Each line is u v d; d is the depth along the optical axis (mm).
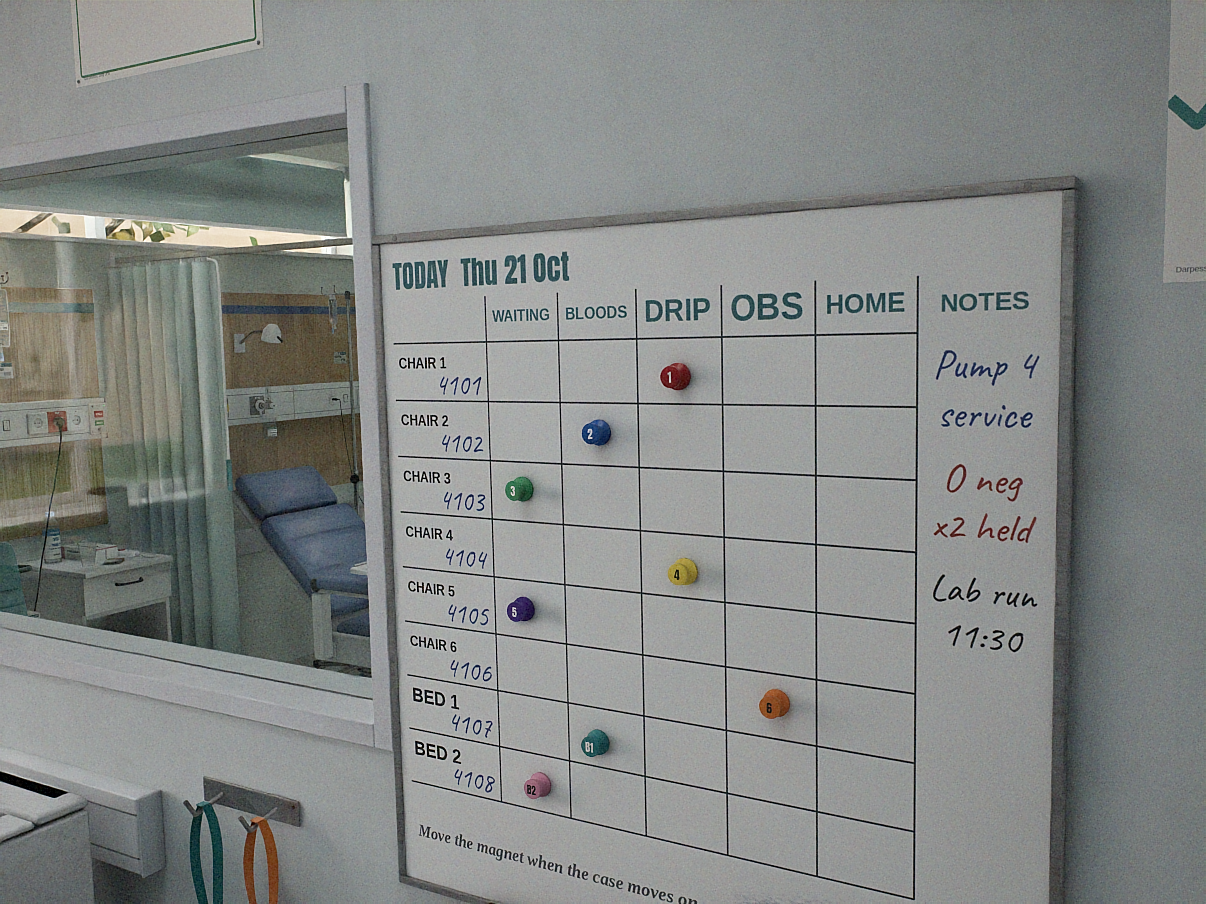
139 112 1750
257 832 1777
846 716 1237
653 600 1348
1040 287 1091
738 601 1290
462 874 1547
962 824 1182
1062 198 1070
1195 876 1085
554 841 1460
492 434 1446
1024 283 1098
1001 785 1158
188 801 1857
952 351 1139
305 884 1732
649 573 1347
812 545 1237
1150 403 1064
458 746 1527
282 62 1587
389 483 1543
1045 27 1078
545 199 1386
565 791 1443
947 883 1197
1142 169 1048
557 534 1409
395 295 1505
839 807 1252
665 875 1378
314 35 1551
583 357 1364
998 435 1124
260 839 1775
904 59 1149
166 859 1902
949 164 1136
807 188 1214
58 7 1825
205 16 1655
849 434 1203
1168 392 1055
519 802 1483
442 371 1477
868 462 1195
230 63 1639
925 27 1135
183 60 1688
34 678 2048
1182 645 1071
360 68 1515
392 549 1553
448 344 1468
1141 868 1109
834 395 1207
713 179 1269
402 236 1484
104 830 1908
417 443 1511
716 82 1256
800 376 1225
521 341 1408
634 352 1327
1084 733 1124
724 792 1324
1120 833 1116
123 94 1765
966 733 1171
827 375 1209
